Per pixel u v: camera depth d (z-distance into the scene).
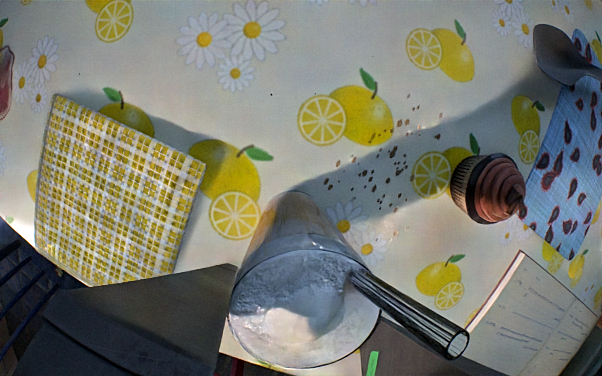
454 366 0.063
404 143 0.222
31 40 0.160
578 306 0.312
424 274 0.252
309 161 0.216
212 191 0.213
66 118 0.174
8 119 0.172
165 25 0.181
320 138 0.213
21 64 0.163
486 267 0.262
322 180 0.221
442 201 0.237
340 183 0.223
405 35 0.203
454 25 0.204
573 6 0.208
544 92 0.227
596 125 0.244
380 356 0.098
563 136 0.239
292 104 0.206
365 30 0.199
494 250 0.258
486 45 0.210
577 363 0.515
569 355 0.361
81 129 0.180
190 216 0.215
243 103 0.201
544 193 0.250
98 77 0.182
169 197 0.201
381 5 0.195
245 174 0.213
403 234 0.239
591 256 0.300
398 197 0.230
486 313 0.267
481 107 0.222
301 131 0.211
